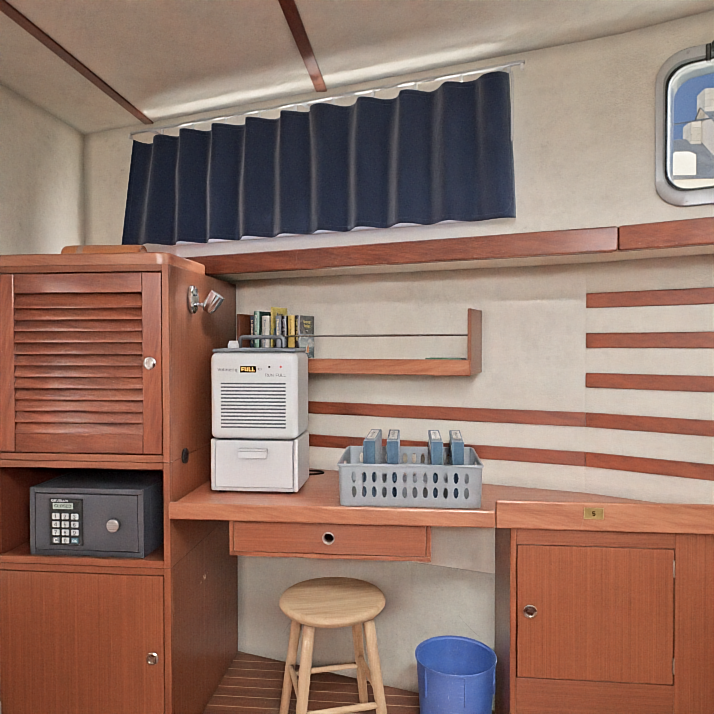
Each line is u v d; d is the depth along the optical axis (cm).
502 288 199.1
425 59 171.8
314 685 218.2
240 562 241.5
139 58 170.8
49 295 180.1
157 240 208.6
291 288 229.8
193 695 194.2
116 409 177.3
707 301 169.5
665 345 175.8
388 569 216.9
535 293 195.0
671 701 163.2
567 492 190.0
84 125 223.5
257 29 155.1
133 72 179.7
